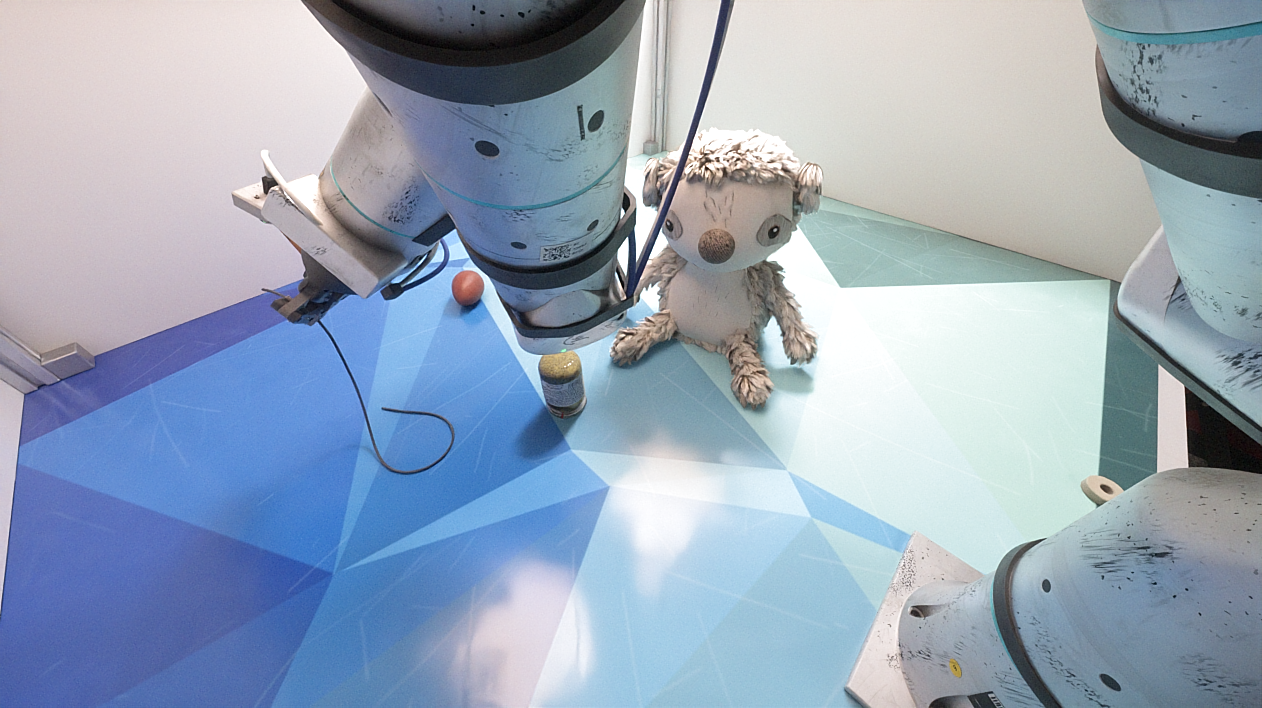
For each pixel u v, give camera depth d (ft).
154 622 1.339
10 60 1.711
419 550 1.498
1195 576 0.610
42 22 1.724
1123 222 2.560
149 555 1.495
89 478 1.727
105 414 1.979
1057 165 2.639
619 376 2.127
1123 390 2.019
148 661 1.263
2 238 1.895
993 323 2.406
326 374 2.161
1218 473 0.705
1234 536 0.590
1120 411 1.925
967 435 1.837
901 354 2.223
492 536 1.532
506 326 2.436
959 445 1.799
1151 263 0.664
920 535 1.486
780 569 1.437
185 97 2.095
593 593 1.388
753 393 1.912
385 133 0.873
